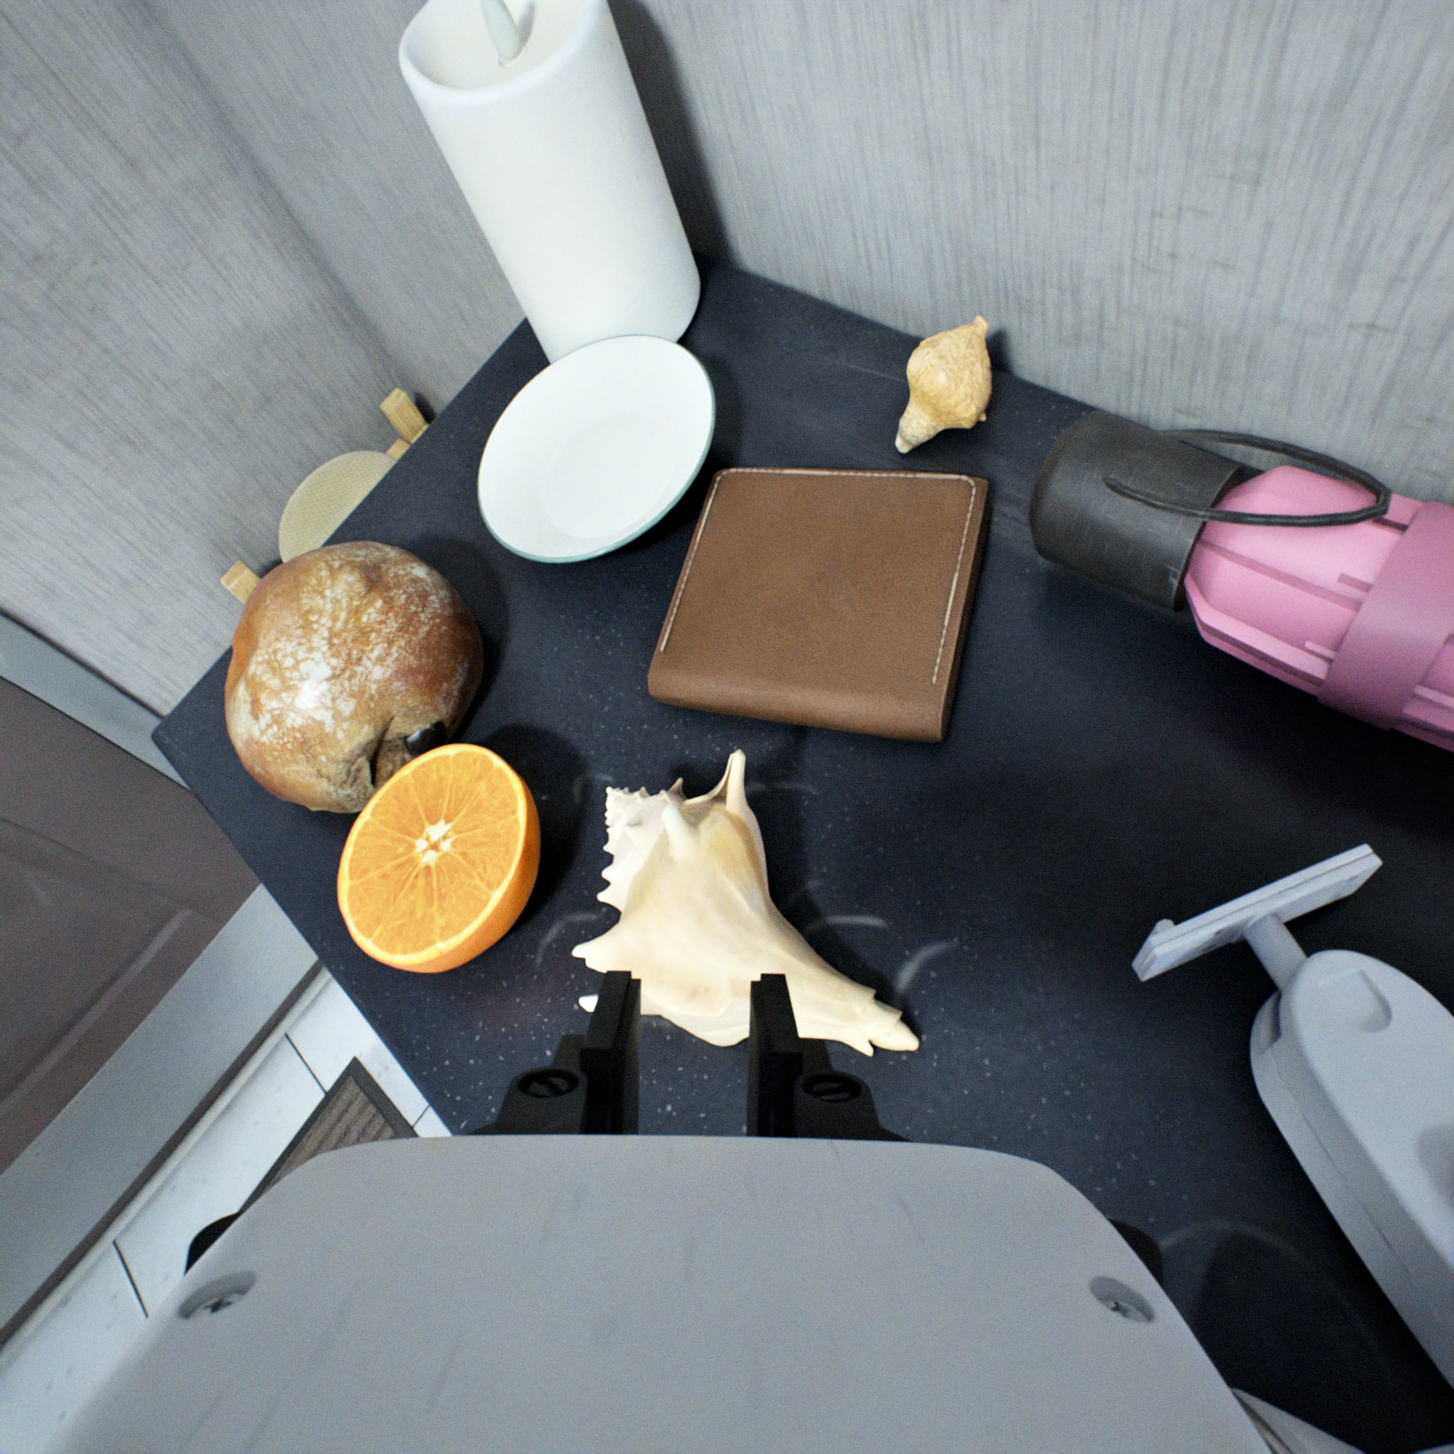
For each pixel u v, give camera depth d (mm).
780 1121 150
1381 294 286
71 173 866
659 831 290
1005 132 330
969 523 336
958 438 376
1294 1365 230
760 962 280
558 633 396
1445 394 296
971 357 356
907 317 432
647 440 418
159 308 942
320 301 1044
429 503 455
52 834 1081
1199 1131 253
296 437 1086
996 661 330
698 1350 76
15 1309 1337
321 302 1045
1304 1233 239
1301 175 278
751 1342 77
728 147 436
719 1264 88
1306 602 260
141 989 1245
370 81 646
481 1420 69
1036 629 330
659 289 427
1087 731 309
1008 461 364
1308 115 268
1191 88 281
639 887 281
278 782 361
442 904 315
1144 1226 248
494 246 412
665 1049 306
